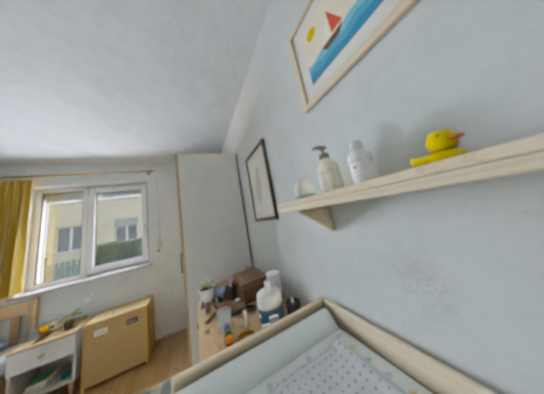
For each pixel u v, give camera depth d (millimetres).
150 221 2401
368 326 473
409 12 362
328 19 546
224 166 1699
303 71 680
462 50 299
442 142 259
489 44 272
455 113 313
